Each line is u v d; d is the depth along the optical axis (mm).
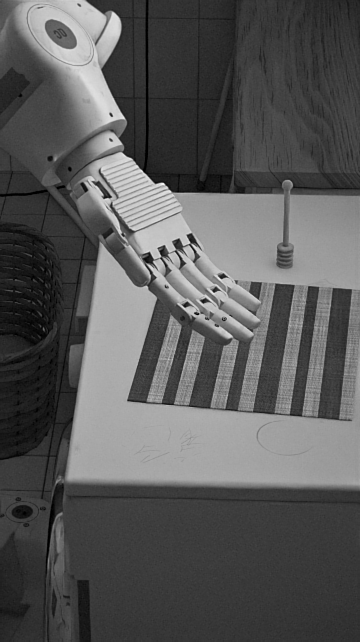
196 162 3881
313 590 1578
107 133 1189
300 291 1804
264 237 1913
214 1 3657
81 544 1556
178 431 1581
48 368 2867
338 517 1527
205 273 1204
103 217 1113
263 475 1521
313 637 1612
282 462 1539
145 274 1111
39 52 1158
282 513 1527
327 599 1584
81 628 1615
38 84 1173
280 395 1630
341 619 1597
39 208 3751
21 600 2138
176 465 1534
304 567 1562
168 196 1208
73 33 1194
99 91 1180
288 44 2423
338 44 2423
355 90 2280
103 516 1536
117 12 3679
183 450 1554
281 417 1601
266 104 2239
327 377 1658
